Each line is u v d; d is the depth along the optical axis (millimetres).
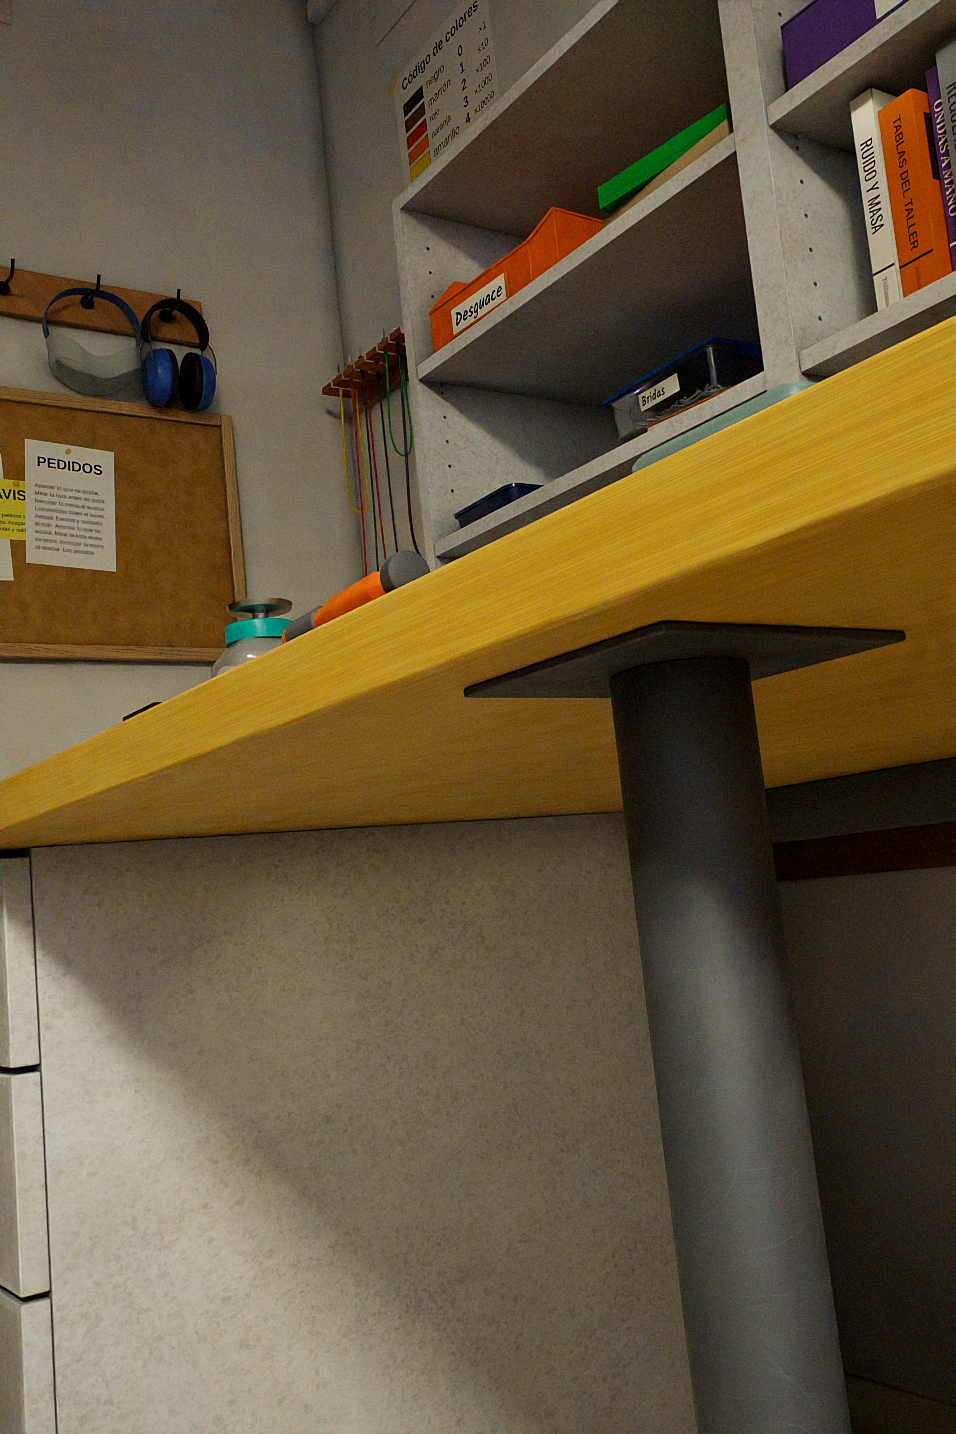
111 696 2278
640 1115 1084
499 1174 1004
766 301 1219
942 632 393
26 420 2265
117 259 2421
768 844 378
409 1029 984
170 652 2325
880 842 1581
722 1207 357
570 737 561
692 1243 362
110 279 2407
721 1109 359
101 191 2426
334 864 973
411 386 1723
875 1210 1597
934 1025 1526
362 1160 947
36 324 2318
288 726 451
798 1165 361
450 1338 961
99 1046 862
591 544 316
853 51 1143
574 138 1624
